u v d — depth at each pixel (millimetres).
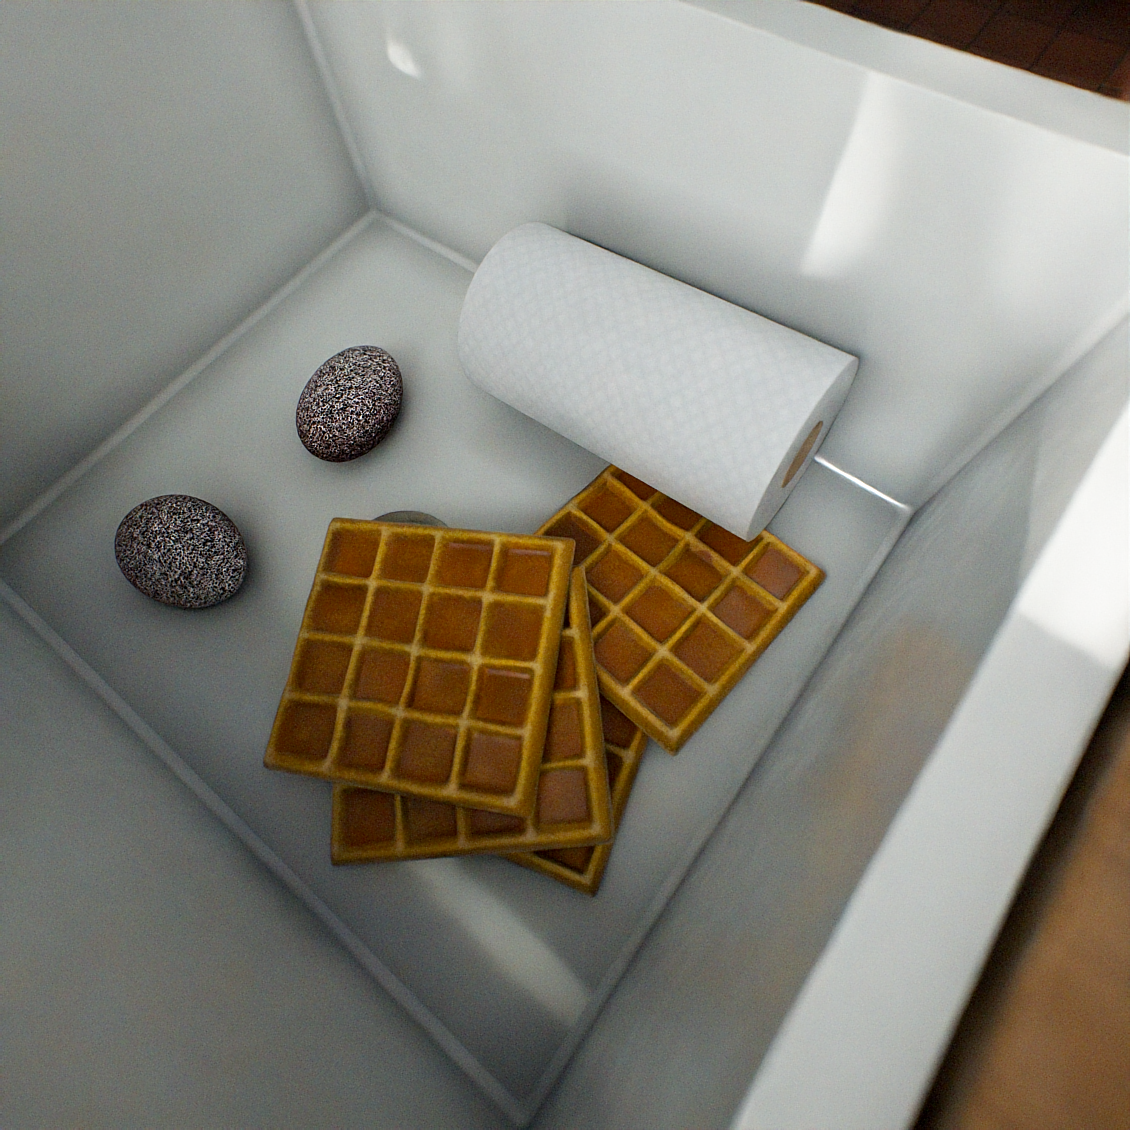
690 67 323
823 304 379
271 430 525
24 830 265
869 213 322
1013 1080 136
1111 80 1579
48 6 365
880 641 305
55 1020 200
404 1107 284
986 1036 142
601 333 385
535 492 487
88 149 413
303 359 551
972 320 331
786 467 373
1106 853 150
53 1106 177
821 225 343
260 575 475
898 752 194
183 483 510
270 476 508
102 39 390
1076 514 193
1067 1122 133
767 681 423
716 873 309
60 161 405
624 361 379
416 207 568
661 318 376
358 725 383
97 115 407
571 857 379
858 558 451
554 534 448
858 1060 146
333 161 552
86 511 506
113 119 414
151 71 417
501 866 390
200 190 479
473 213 523
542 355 405
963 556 267
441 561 407
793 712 393
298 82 493
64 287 443
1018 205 280
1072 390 280
